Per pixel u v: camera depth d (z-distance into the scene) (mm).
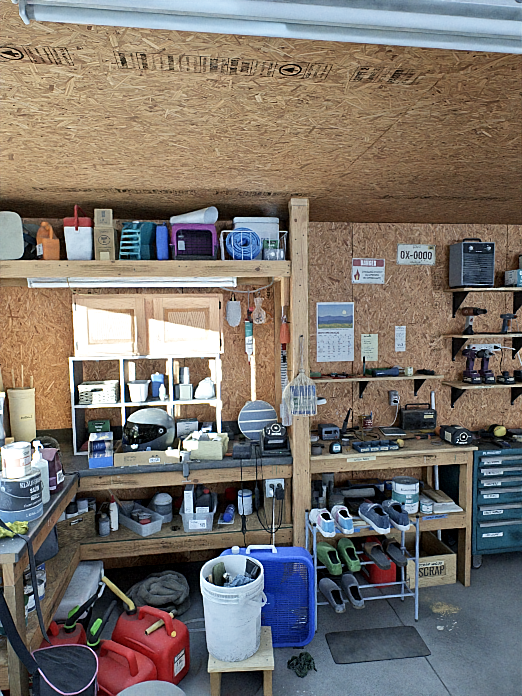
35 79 1308
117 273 2621
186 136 1742
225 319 3363
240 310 3116
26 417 3050
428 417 3485
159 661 2228
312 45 1161
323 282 3445
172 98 1435
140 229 2694
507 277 3503
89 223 2639
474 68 1282
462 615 2815
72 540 2719
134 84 1344
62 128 1651
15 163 2021
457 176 2315
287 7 901
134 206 2852
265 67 1262
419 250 3530
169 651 2255
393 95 1436
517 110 1557
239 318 3115
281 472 2868
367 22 933
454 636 2635
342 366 3513
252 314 3388
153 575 2943
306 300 2751
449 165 2135
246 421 3156
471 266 3352
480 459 3205
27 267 2552
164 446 2836
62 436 3244
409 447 3033
